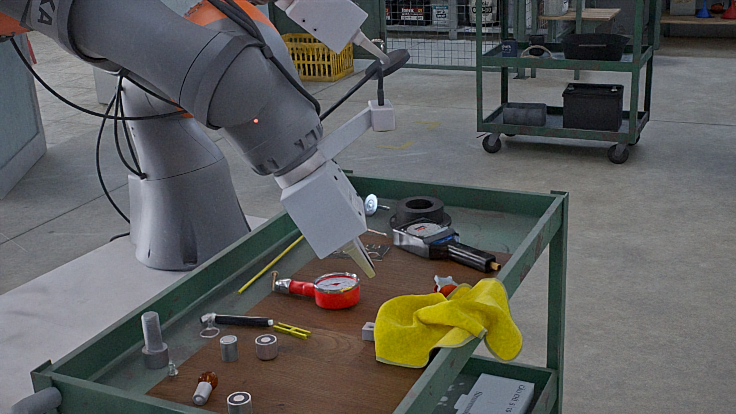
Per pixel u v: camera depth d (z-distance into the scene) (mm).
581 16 5647
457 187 1495
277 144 978
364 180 1571
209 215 1707
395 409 880
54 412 982
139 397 925
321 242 986
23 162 4400
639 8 3794
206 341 1112
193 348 1097
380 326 1055
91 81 6561
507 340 1069
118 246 1839
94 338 1053
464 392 1561
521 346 1089
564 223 1423
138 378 1036
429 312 1049
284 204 975
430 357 1044
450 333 1019
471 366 1605
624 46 4072
